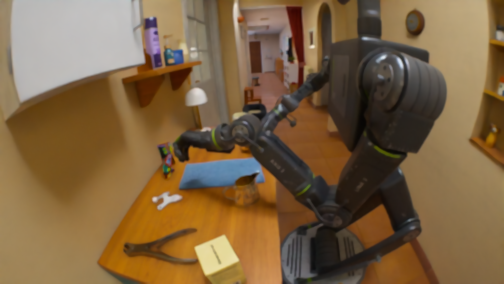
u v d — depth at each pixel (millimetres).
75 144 307
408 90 160
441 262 567
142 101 593
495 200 302
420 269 708
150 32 506
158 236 402
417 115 176
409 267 759
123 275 287
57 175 242
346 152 2152
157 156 721
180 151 490
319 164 1981
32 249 120
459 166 584
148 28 497
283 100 693
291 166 386
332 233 820
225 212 484
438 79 149
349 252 796
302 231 941
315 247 831
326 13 2951
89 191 341
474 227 402
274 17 4995
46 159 214
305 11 3455
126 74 505
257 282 301
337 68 416
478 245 336
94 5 186
